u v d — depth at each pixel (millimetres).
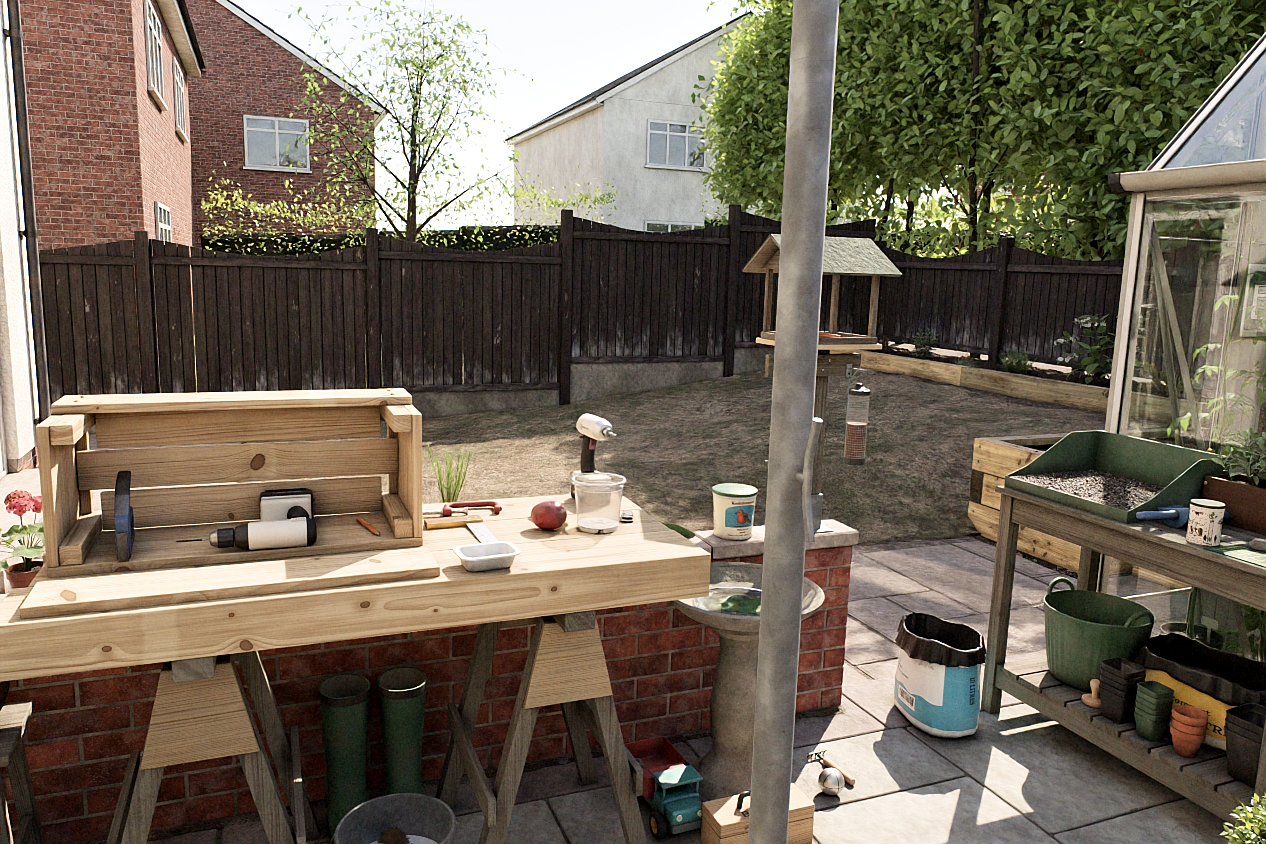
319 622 1726
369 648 2432
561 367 9321
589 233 9233
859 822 2425
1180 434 3242
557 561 1947
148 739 1712
